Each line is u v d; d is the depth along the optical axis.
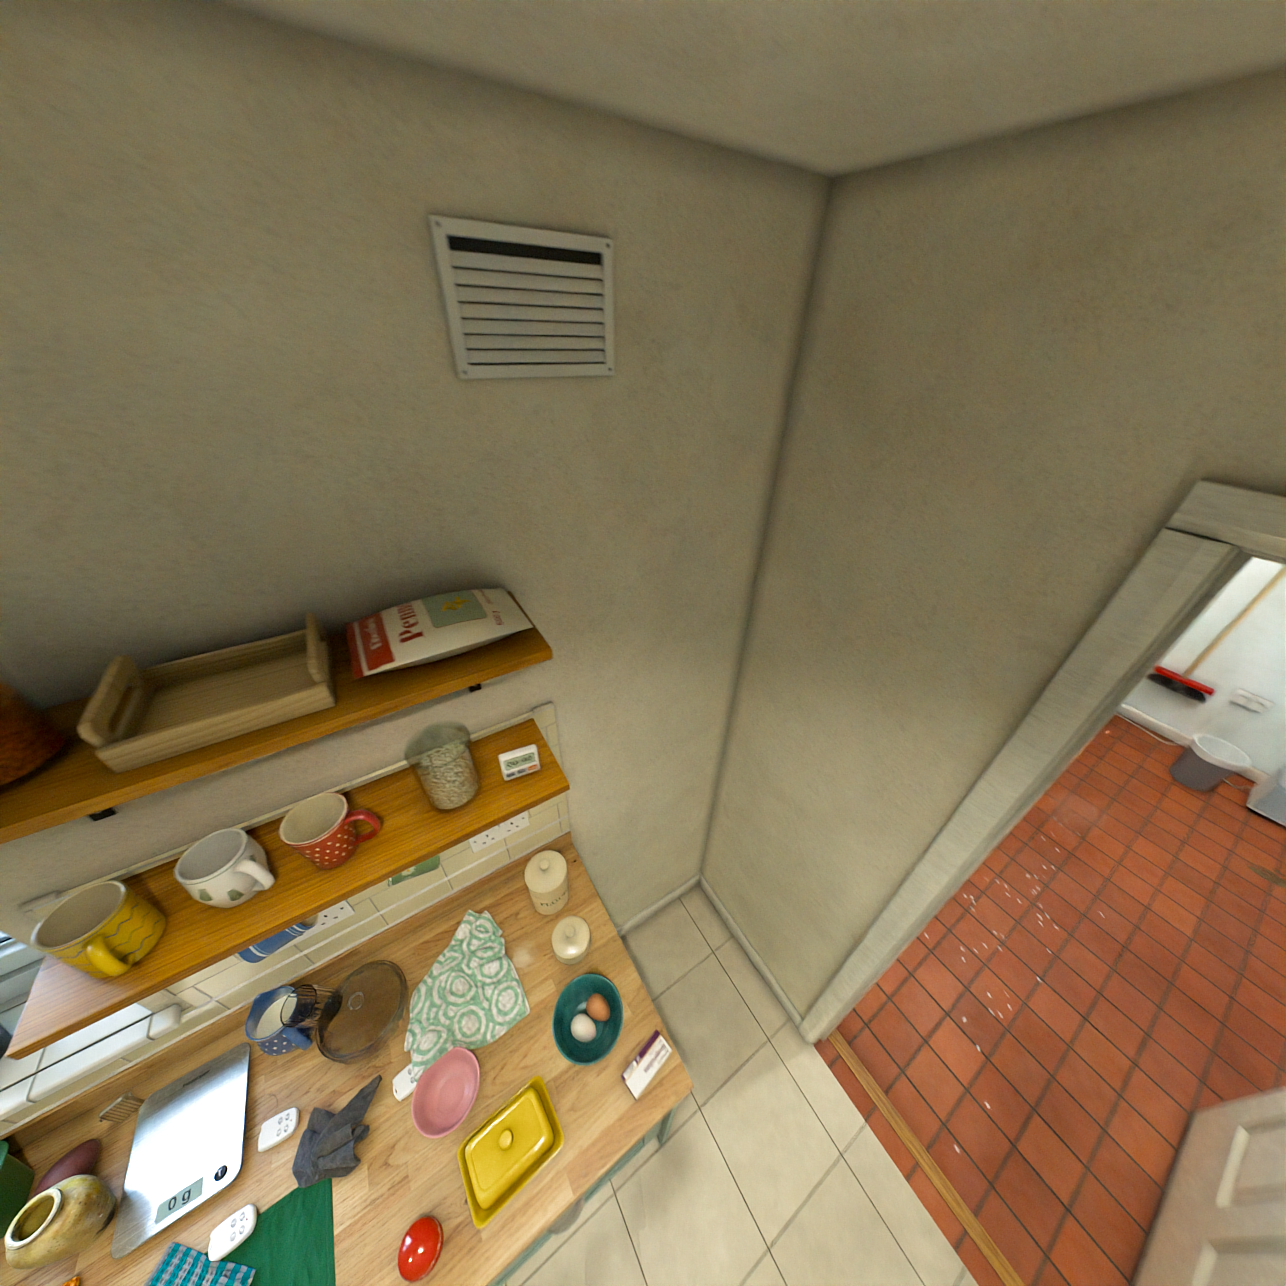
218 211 0.431
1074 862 2.255
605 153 0.570
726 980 1.802
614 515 0.849
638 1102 0.885
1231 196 0.444
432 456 0.634
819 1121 1.491
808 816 1.288
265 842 0.735
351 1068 0.911
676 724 1.335
